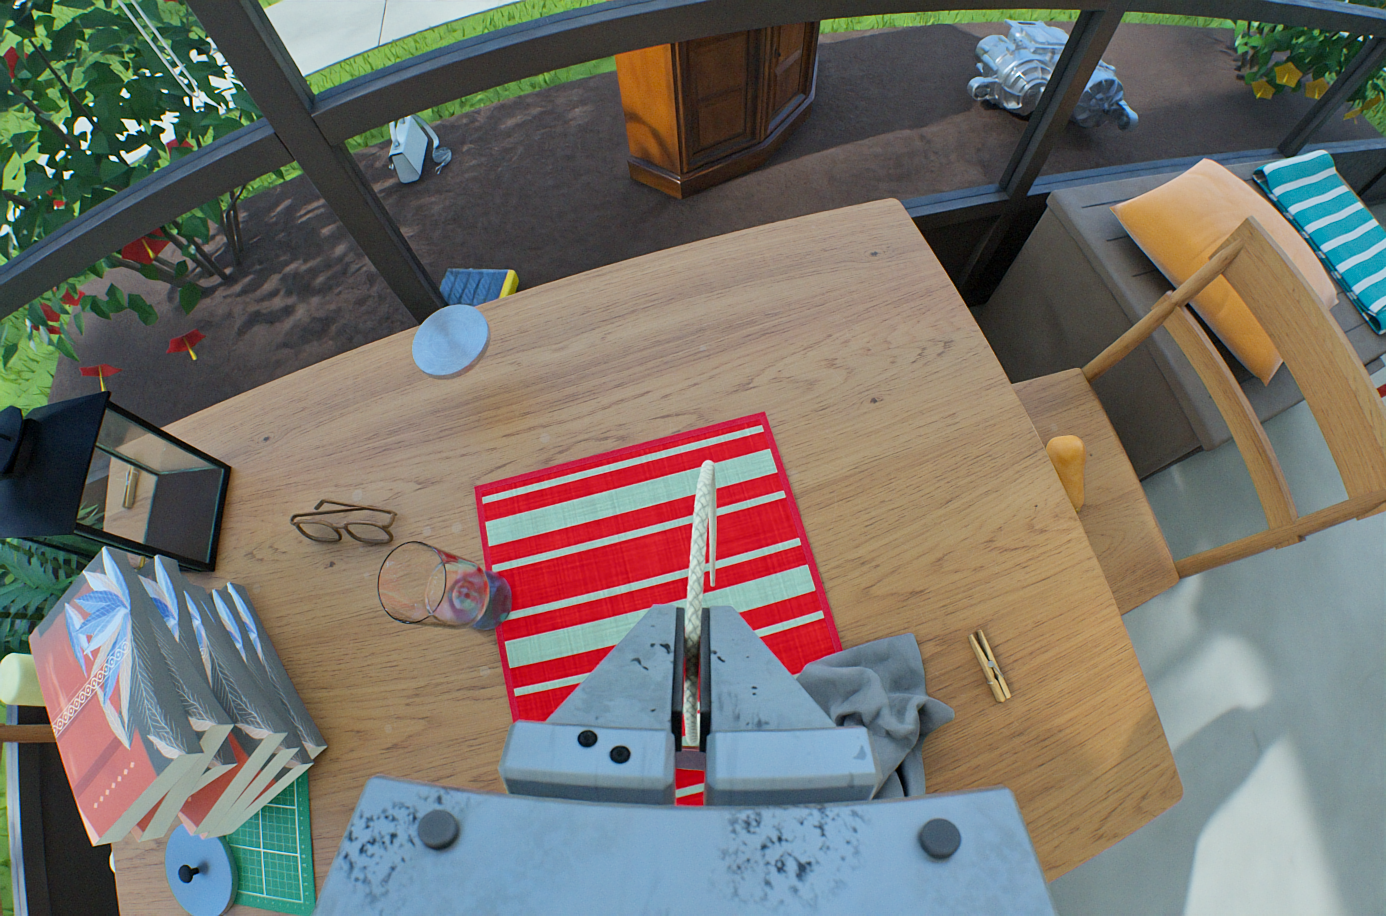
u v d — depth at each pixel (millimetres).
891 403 604
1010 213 1136
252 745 384
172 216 553
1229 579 1171
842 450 586
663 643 116
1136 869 933
